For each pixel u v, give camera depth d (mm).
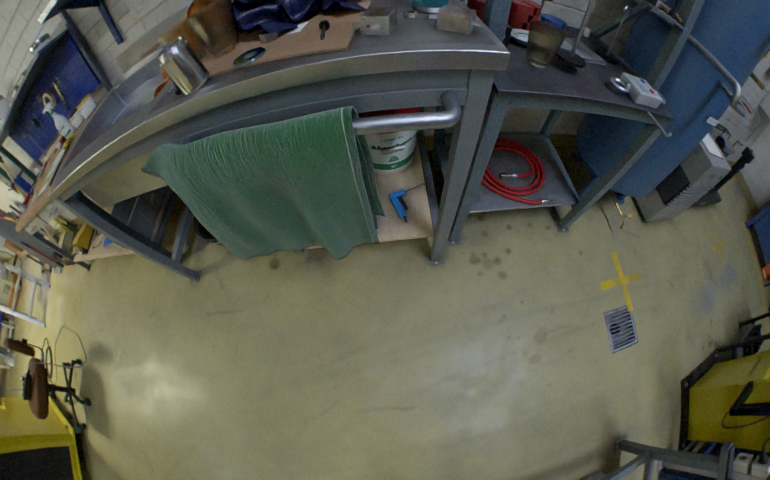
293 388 863
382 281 1048
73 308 938
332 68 285
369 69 294
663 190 927
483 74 319
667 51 340
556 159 1085
